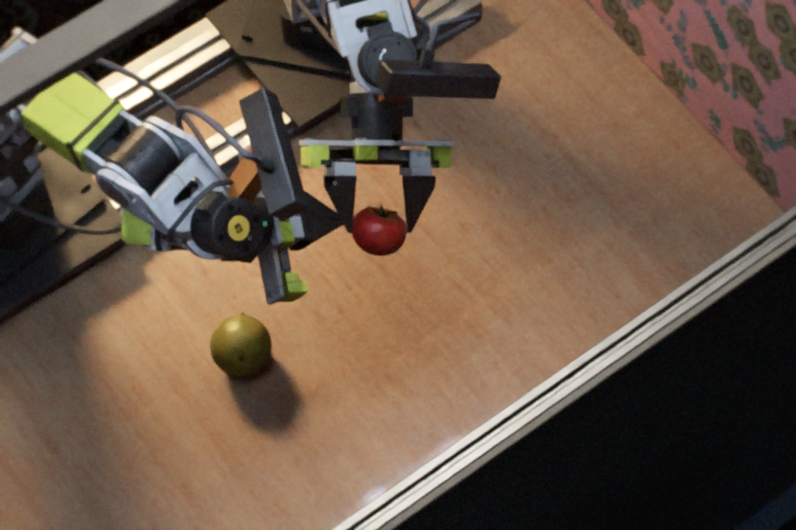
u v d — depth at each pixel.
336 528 1.355
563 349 2.231
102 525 2.139
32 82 1.512
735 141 2.318
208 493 2.155
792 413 1.878
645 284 2.268
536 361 2.224
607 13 2.421
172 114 2.386
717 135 2.349
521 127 2.371
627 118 2.375
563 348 2.231
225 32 2.385
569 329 2.243
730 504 2.015
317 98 2.339
